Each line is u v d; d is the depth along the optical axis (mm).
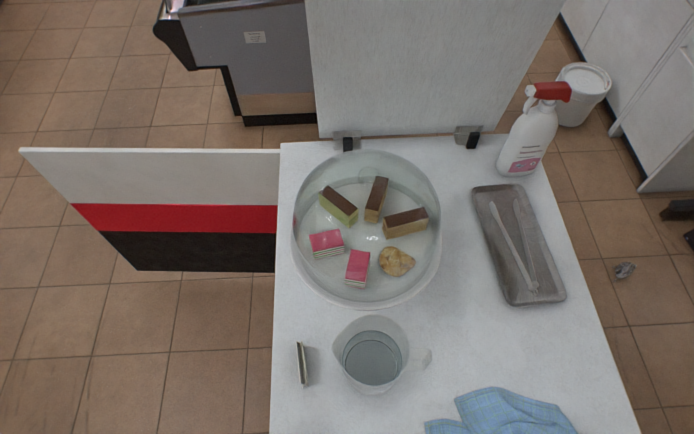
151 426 1555
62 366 1669
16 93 2491
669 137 1878
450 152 1062
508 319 837
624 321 1756
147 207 1390
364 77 879
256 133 2314
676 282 1846
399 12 730
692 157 1876
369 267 797
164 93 2484
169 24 1777
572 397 760
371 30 764
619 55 2180
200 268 1787
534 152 944
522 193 985
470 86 922
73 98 2466
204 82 2532
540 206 976
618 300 1806
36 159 1192
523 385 771
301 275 785
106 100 2456
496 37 794
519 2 723
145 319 1769
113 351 1699
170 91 2492
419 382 775
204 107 2422
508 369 786
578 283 876
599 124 2342
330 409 752
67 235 1982
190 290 1837
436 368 788
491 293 865
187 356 1689
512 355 800
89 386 1629
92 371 1658
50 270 1888
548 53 2663
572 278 882
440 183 1011
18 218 2033
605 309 1784
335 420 742
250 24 1802
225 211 1403
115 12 2911
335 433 732
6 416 1573
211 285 1849
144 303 1806
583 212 2041
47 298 1818
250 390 1621
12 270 1888
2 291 1836
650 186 2055
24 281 1860
